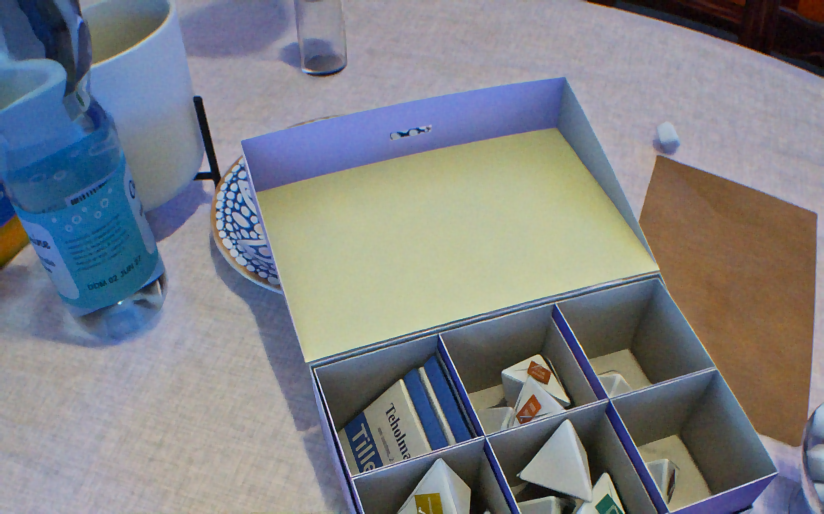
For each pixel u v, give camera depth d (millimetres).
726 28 1592
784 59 1913
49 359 477
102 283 423
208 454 441
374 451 415
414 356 402
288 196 438
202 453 442
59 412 457
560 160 452
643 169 556
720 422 394
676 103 595
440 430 389
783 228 528
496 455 383
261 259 494
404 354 397
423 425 396
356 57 628
